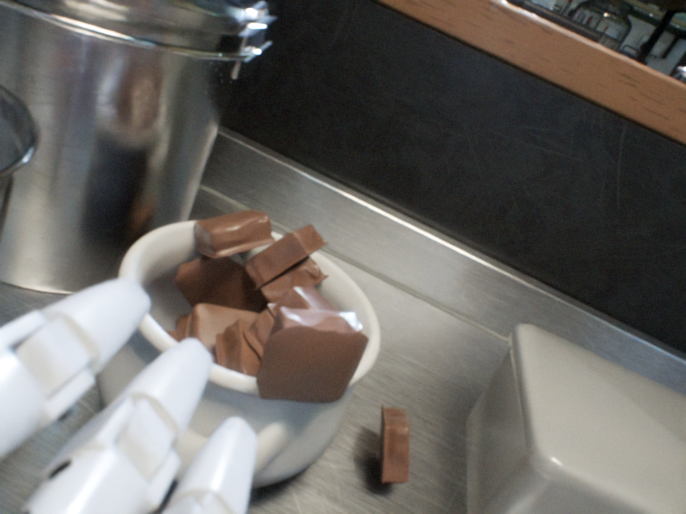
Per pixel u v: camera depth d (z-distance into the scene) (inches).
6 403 2.61
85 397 10.82
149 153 11.67
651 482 15.76
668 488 15.84
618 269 18.45
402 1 17.10
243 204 20.17
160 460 3.43
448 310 19.58
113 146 11.10
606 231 18.06
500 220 18.85
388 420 11.49
